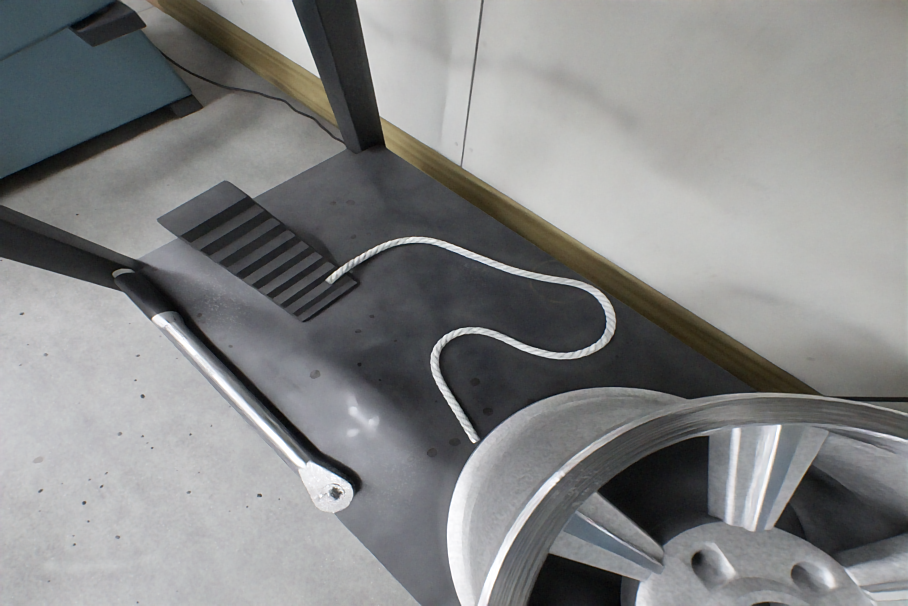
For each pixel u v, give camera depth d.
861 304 0.307
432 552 0.326
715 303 0.426
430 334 0.404
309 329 0.408
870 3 0.180
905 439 0.185
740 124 0.260
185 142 0.777
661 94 0.280
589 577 0.318
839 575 0.210
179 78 0.732
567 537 0.196
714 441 0.228
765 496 0.212
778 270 0.334
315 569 0.485
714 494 0.230
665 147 0.312
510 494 0.265
